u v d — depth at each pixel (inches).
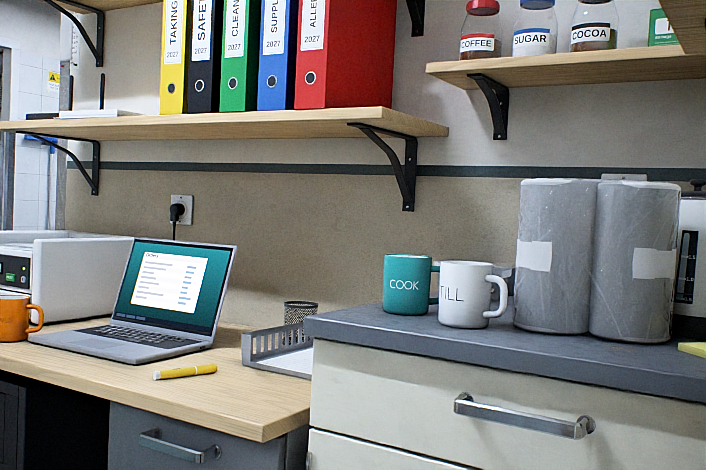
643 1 51.97
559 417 34.37
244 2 56.26
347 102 55.25
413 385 38.59
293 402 45.13
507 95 57.20
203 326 60.91
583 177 54.39
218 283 61.61
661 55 44.09
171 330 62.48
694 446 31.21
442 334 37.63
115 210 83.04
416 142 61.60
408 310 43.46
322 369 41.79
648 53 44.50
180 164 77.32
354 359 40.59
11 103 196.59
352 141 65.50
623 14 52.72
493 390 36.15
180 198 76.77
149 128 65.79
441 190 60.75
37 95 203.56
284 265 69.85
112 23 83.00
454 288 39.81
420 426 38.39
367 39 57.41
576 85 54.61
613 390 33.03
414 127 54.61
